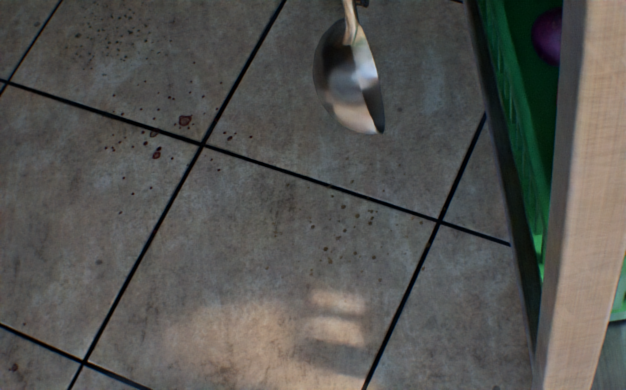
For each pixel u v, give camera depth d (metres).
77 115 1.388
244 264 1.251
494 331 1.167
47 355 1.233
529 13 1.055
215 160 1.323
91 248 1.292
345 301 1.211
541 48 1.004
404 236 1.237
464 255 1.215
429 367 1.159
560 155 0.558
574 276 0.641
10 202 1.341
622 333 0.900
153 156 1.338
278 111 1.343
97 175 1.339
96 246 1.292
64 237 1.304
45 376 1.221
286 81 1.362
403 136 1.299
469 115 1.299
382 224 1.248
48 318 1.256
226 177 1.309
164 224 1.292
